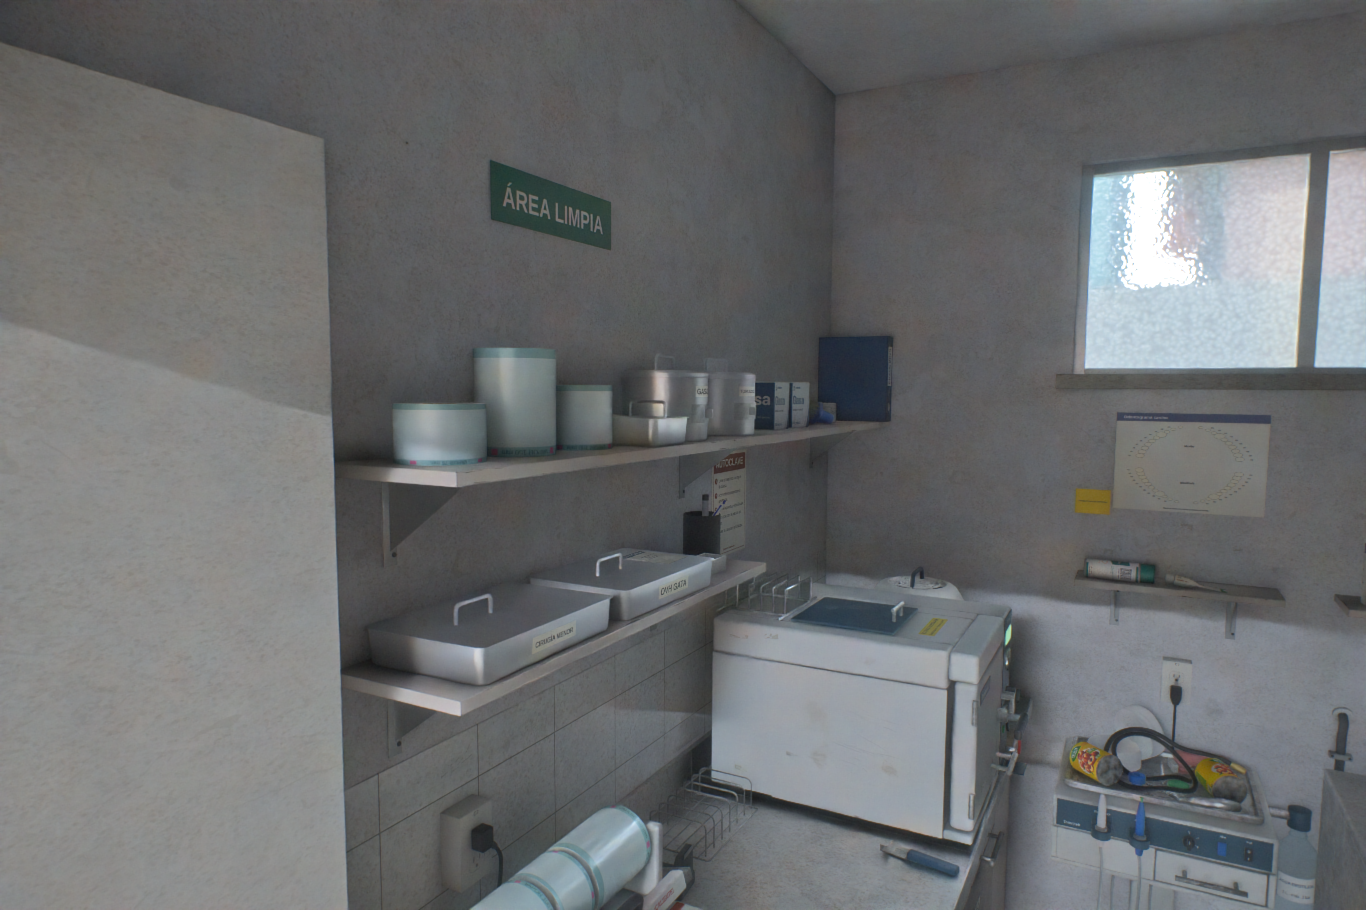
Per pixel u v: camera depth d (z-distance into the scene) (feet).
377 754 3.886
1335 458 7.167
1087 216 8.001
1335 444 7.160
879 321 8.874
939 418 8.663
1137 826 6.481
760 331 7.484
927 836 5.807
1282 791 7.523
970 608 6.683
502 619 3.833
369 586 3.800
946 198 8.470
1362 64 6.890
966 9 6.887
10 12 2.519
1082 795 6.892
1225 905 7.797
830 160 8.870
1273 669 7.486
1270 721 7.525
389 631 3.636
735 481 7.154
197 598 2.666
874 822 5.990
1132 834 6.547
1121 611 8.015
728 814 6.090
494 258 4.419
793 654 6.085
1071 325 8.030
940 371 8.623
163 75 2.913
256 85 3.213
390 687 3.474
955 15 6.999
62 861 2.369
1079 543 8.140
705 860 5.480
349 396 3.656
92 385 2.376
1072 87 7.876
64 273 2.303
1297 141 7.182
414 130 3.904
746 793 6.407
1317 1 6.708
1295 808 6.835
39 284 2.253
